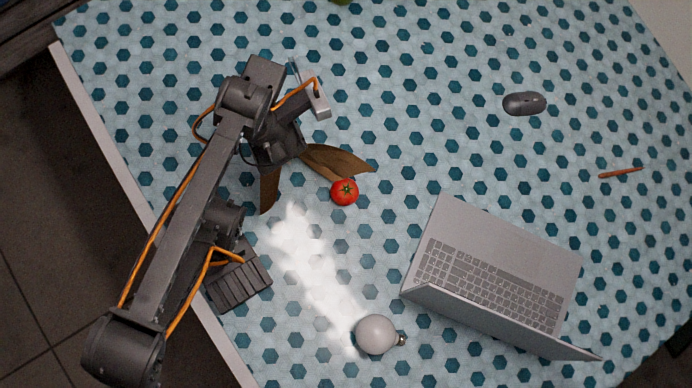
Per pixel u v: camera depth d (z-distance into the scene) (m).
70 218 1.937
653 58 1.505
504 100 1.407
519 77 1.438
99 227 1.942
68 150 1.985
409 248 1.313
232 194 1.295
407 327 1.275
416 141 1.369
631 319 1.337
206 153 0.841
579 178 1.398
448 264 1.300
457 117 1.394
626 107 1.459
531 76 1.442
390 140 1.362
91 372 0.731
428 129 1.379
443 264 1.299
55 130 1.994
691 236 1.404
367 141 1.356
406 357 1.261
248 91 0.875
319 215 1.307
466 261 1.307
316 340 1.248
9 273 1.871
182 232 0.787
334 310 1.266
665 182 1.427
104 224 1.947
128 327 0.723
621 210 1.394
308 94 0.989
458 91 1.409
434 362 1.265
